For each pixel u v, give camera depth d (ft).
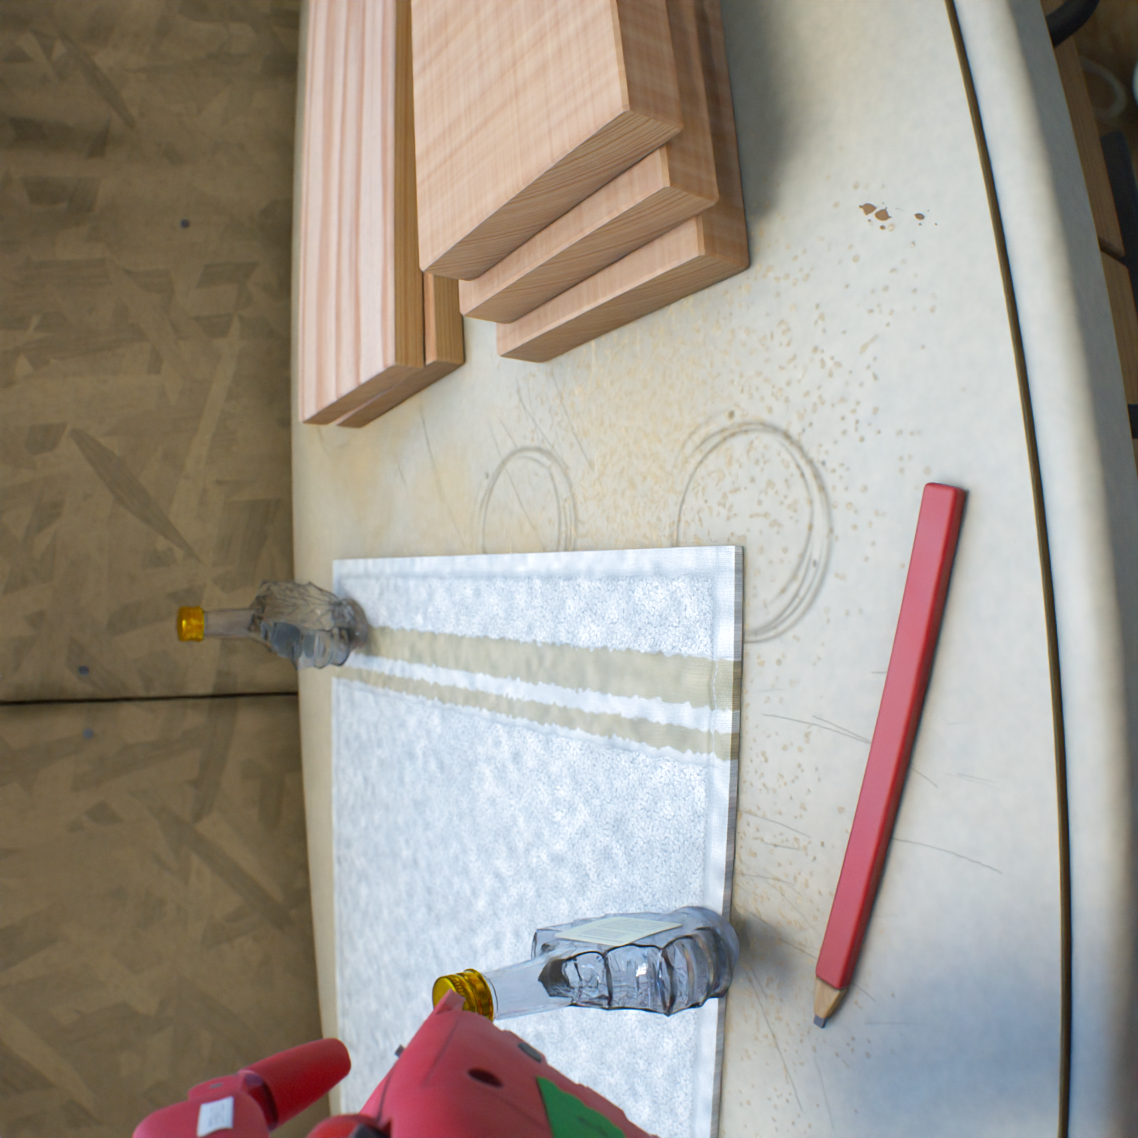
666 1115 1.220
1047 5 1.255
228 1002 2.059
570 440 1.421
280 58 2.367
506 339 1.408
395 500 1.855
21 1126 1.755
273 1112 0.621
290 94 2.377
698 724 1.190
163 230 2.154
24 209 1.963
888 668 0.966
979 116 0.907
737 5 1.148
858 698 1.019
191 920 2.038
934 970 0.931
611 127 0.976
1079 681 0.823
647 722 1.263
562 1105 0.534
